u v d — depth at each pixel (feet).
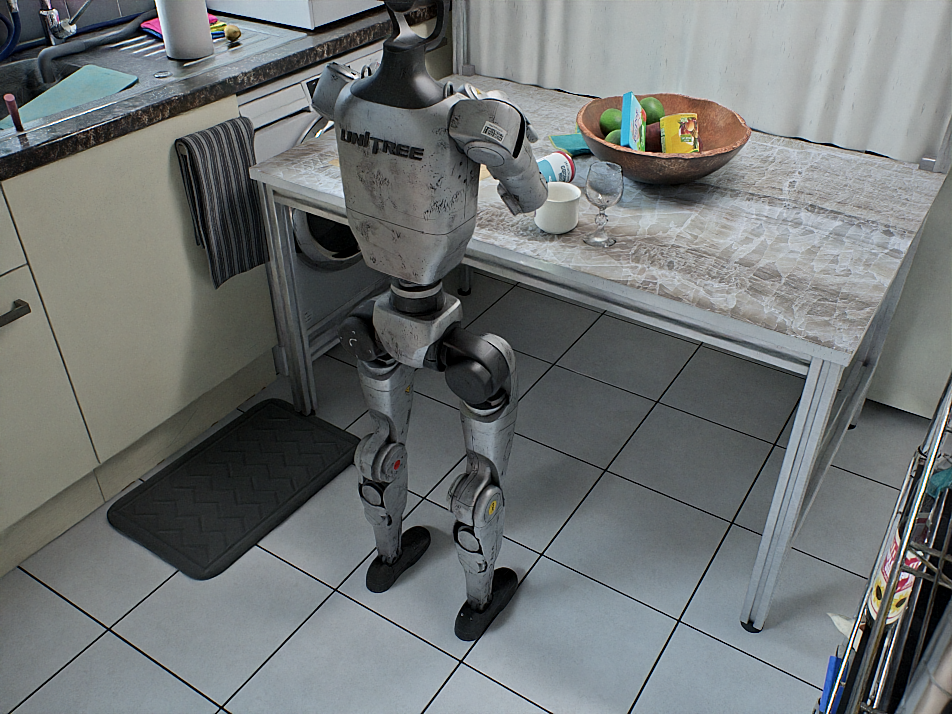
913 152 6.446
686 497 6.995
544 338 8.868
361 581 6.297
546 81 7.871
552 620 6.016
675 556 6.489
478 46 8.095
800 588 6.246
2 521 6.048
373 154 4.056
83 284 5.983
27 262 5.605
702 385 8.215
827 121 6.711
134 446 7.014
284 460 7.310
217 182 6.501
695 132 5.804
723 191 6.081
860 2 6.198
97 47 6.981
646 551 6.528
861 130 6.600
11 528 6.267
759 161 6.513
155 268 6.468
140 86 6.202
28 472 6.097
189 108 6.190
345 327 4.975
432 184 3.991
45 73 6.677
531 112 7.391
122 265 6.207
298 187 6.215
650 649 5.825
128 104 5.918
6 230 5.390
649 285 5.029
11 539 6.298
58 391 6.090
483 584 5.739
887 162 6.486
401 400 5.451
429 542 6.569
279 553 6.517
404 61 3.872
